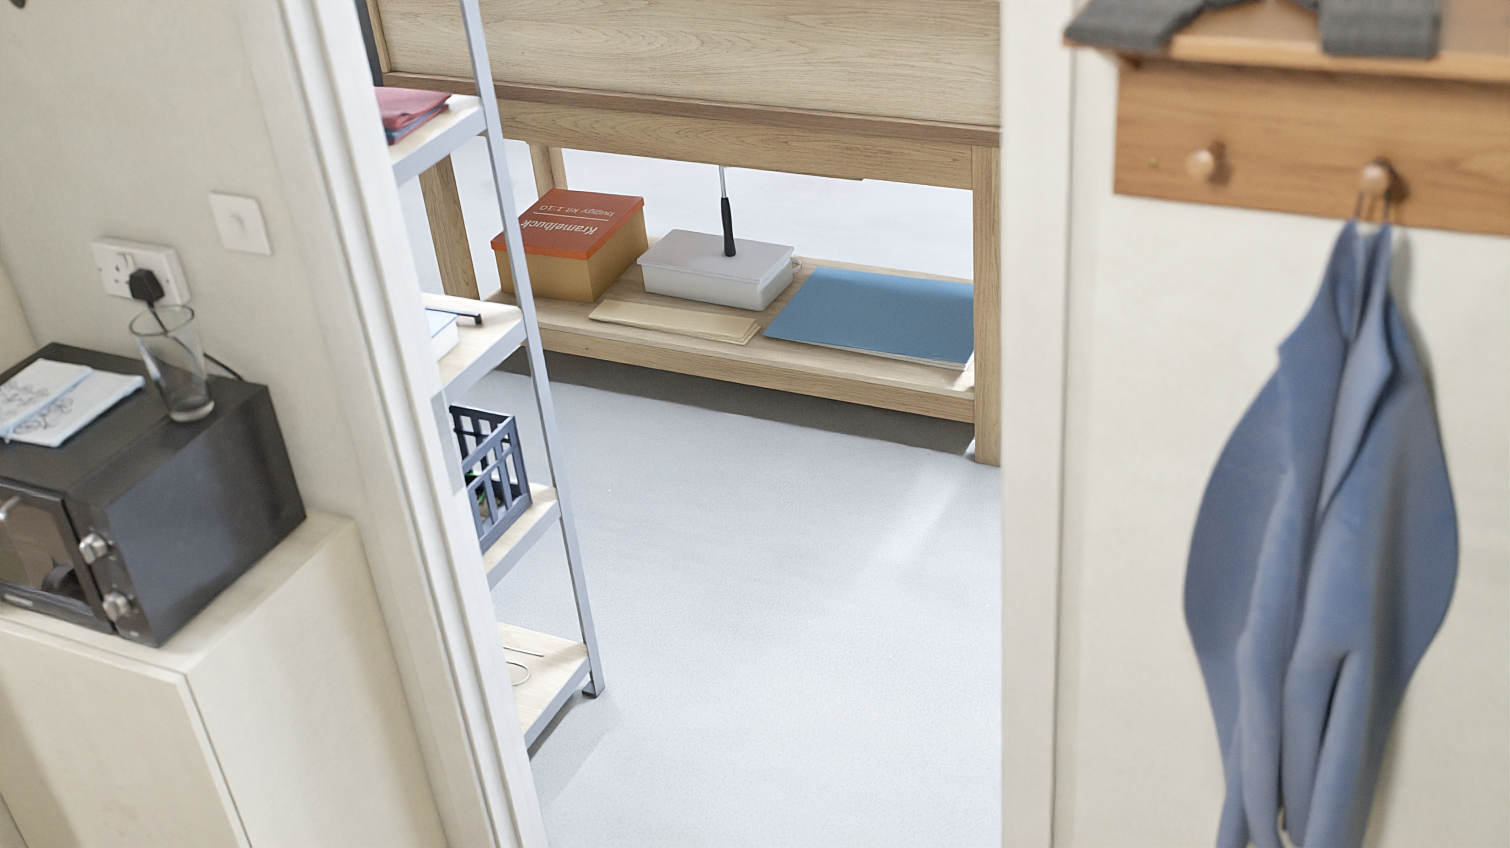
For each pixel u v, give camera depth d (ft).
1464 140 4.533
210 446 7.148
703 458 13.151
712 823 9.692
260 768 7.574
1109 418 5.641
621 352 13.839
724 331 13.504
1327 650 5.141
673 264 14.038
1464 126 4.512
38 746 7.898
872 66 11.235
